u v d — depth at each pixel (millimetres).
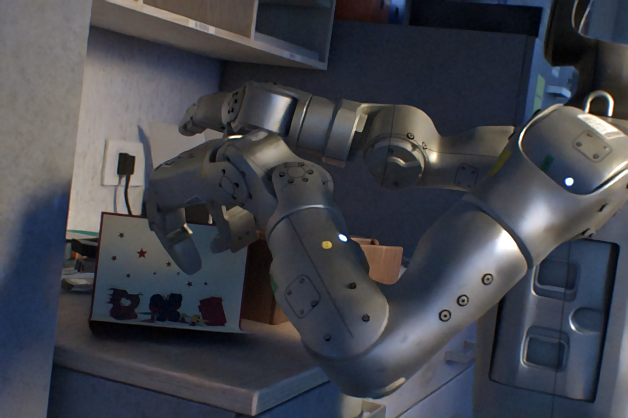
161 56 1740
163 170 810
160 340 976
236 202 752
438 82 1759
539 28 1766
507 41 1707
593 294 697
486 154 919
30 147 808
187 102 1848
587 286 698
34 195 822
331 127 942
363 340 600
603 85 750
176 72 1795
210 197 786
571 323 703
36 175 820
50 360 878
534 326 713
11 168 790
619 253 685
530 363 717
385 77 1799
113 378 884
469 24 1817
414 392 1304
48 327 868
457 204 634
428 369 1354
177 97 1812
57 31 816
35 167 818
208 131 1783
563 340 707
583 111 677
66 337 936
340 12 1847
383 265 1222
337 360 605
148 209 857
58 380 908
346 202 1837
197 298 1083
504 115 1713
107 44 1588
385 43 1798
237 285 1092
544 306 710
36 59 798
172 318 1068
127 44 1639
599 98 743
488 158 918
